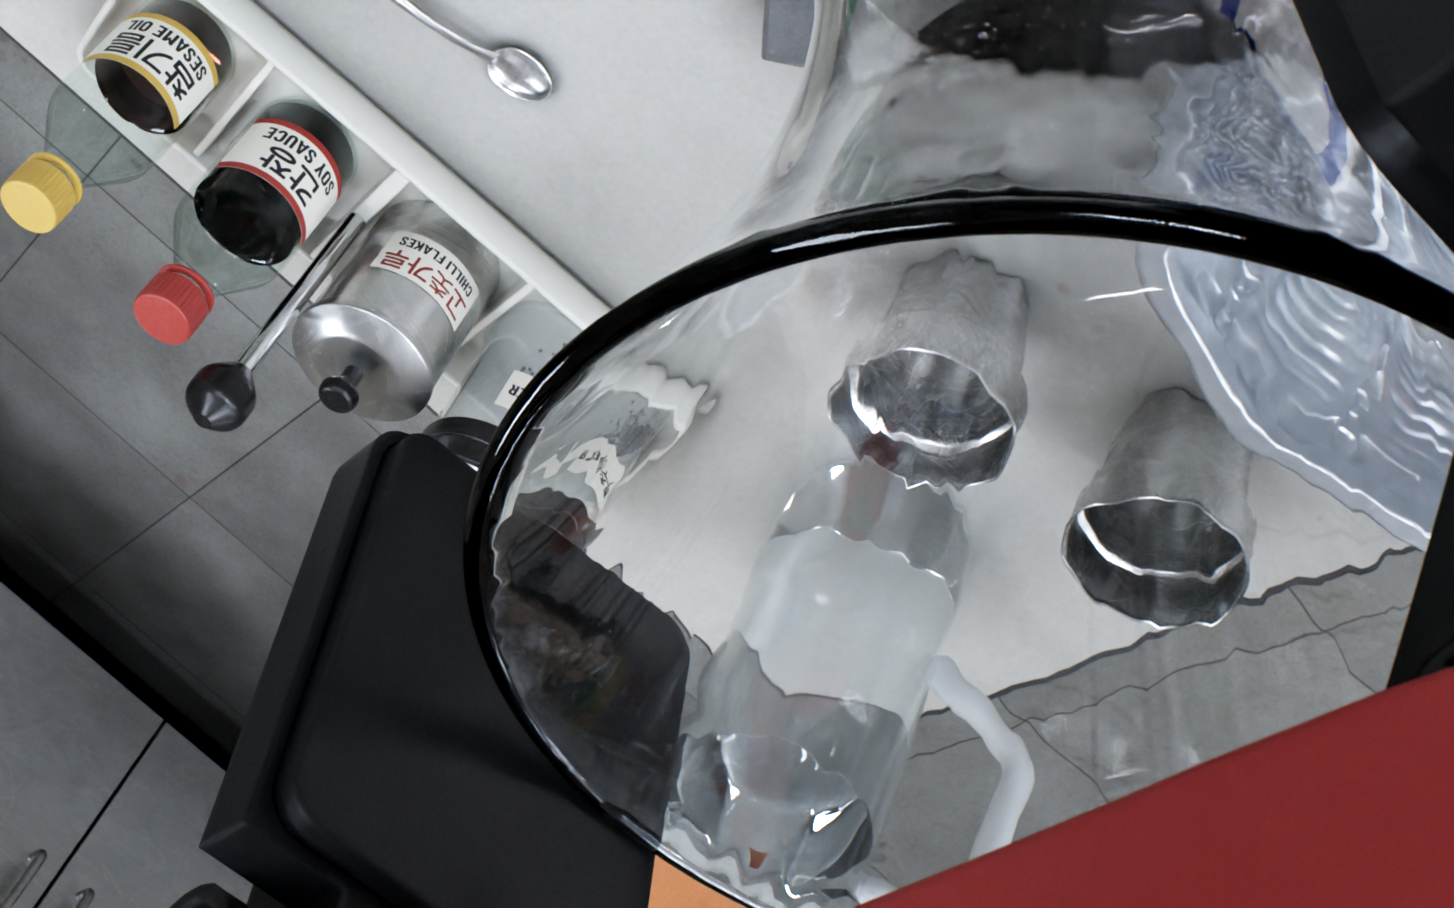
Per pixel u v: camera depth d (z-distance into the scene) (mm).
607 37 715
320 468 2323
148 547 2675
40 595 2954
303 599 126
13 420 2633
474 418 773
